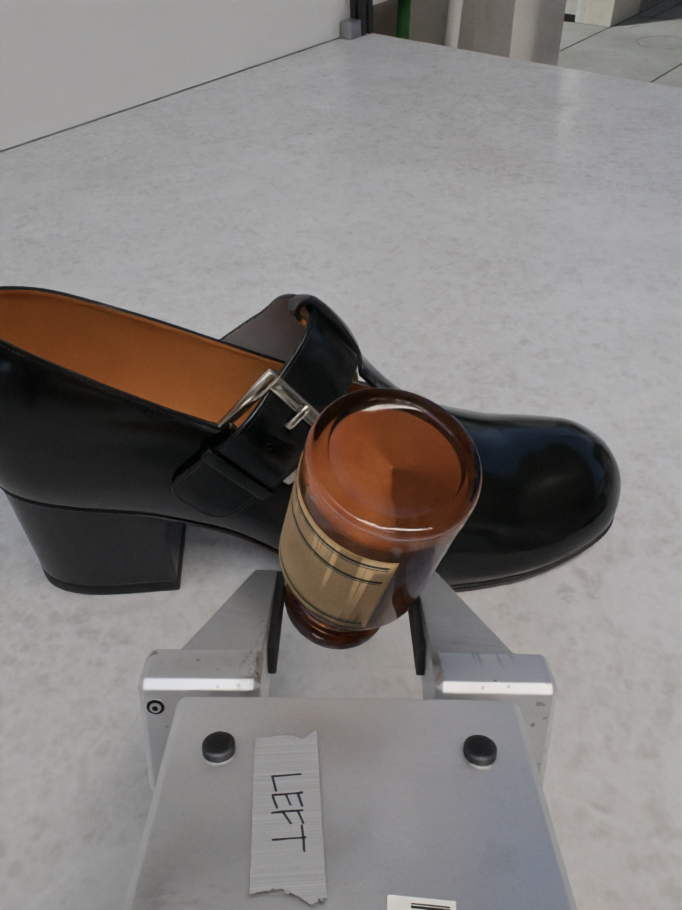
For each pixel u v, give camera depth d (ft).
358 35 3.008
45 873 0.746
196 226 1.804
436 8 4.547
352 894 0.387
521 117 2.277
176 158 2.128
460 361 1.358
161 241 1.751
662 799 0.778
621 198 1.836
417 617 0.660
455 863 0.403
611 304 1.482
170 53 2.490
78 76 2.291
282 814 0.426
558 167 1.989
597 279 1.555
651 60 12.508
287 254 1.685
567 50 13.131
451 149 2.109
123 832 0.771
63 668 0.915
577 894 0.717
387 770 0.456
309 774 0.451
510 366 1.342
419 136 2.192
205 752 0.459
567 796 0.783
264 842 0.411
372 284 1.574
